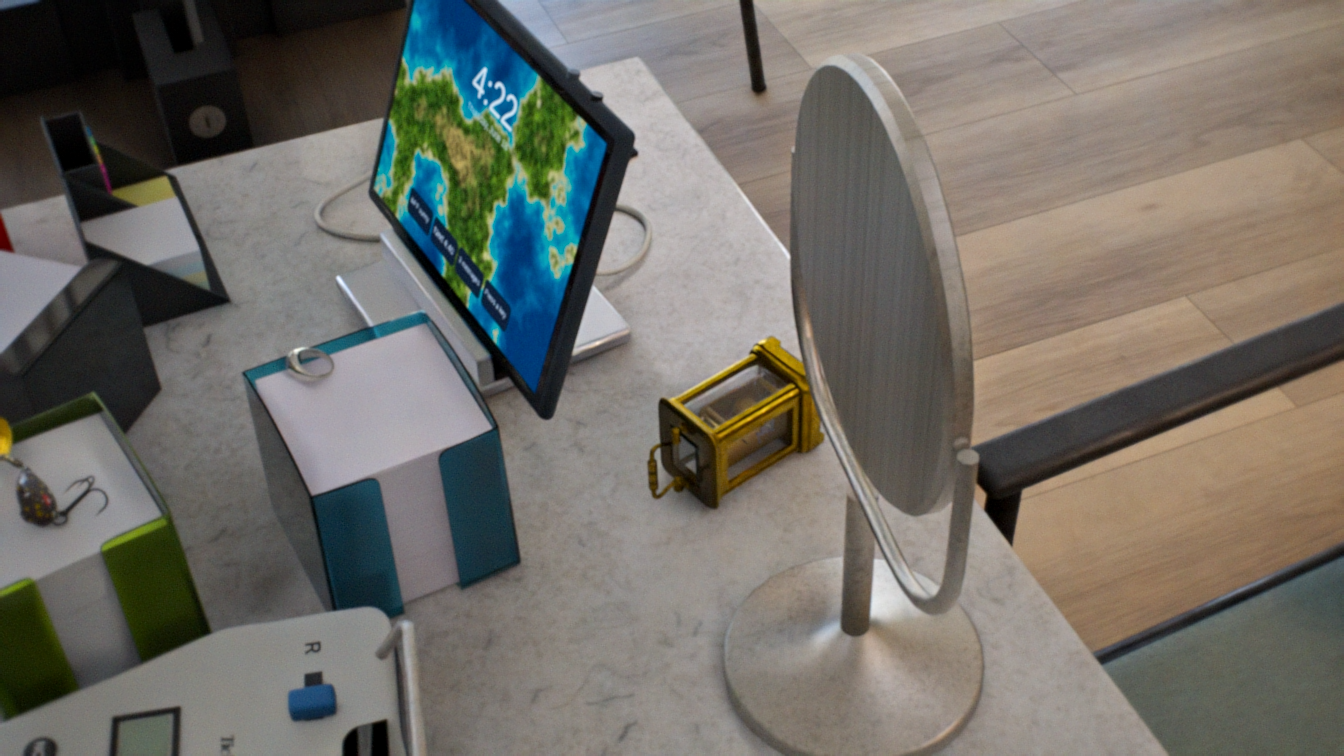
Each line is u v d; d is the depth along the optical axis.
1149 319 2.178
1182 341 2.145
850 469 0.760
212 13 1.371
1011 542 1.095
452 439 0.823
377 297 1.033
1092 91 2.572
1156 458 1.993
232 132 1.341
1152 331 2.161
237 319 1.043
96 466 0.822
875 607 0.837
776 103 2.574
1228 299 2.202
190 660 0.776
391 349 0.873
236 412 0.981
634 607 0.864
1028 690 0.818
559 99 0.893
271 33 1.501
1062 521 1.924
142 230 1.048
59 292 0.916
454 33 0.981
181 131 1.324
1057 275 2.249
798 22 2.747
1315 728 1.156
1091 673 0.825
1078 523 1.921
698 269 1.066
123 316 0.944
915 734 0.788
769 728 0.794
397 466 0.812
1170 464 1.985
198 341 1.029
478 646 0.848
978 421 2.049
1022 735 0.799
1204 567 1.867
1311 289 2.212
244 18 1.484
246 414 0.980
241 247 1.097
